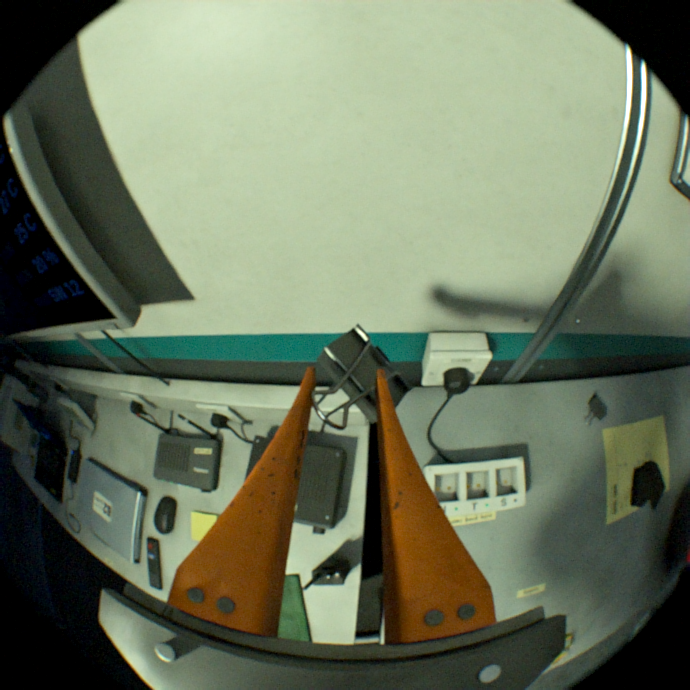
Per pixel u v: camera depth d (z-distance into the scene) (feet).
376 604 2.907
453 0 0.184
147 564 1.485
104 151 0.486
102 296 0.675
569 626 0.561
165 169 0.609
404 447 0.310
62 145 0.379
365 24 0.294
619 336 1.102
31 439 2.091
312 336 1.331
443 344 1.164
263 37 0.315
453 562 0.174
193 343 1.462
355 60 0.386
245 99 0.466
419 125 0.522
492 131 0.492
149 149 0.537
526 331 1.172
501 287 0.962
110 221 0.736
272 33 0.308
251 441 2.092
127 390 1.873
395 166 0.633
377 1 0.228
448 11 0.221
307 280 1.023
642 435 1.150
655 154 0.267
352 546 1.625
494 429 1.461
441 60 0.355
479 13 0.198
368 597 2.993
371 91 0.457
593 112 0.309
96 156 0.489
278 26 0.291
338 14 0.269
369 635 2.568
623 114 0.244
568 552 0.930
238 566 0.168
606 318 1.001
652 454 1.034
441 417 1.550
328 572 1.244
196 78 0.383
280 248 0.899
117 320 0.788
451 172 0.623
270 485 0.255
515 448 1.377
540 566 0.943
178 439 2.047
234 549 0.183
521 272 0.883
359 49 0.358
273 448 0.303
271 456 0.292
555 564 0.915
